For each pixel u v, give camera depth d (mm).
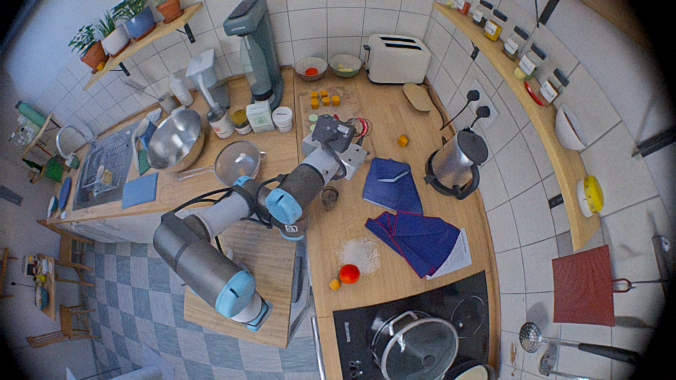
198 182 683
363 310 534
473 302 518
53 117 444
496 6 296
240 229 671
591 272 138
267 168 698
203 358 1126
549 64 225
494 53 302
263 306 426
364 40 784
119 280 1296
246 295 258
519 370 283
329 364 474
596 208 133
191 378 1023
